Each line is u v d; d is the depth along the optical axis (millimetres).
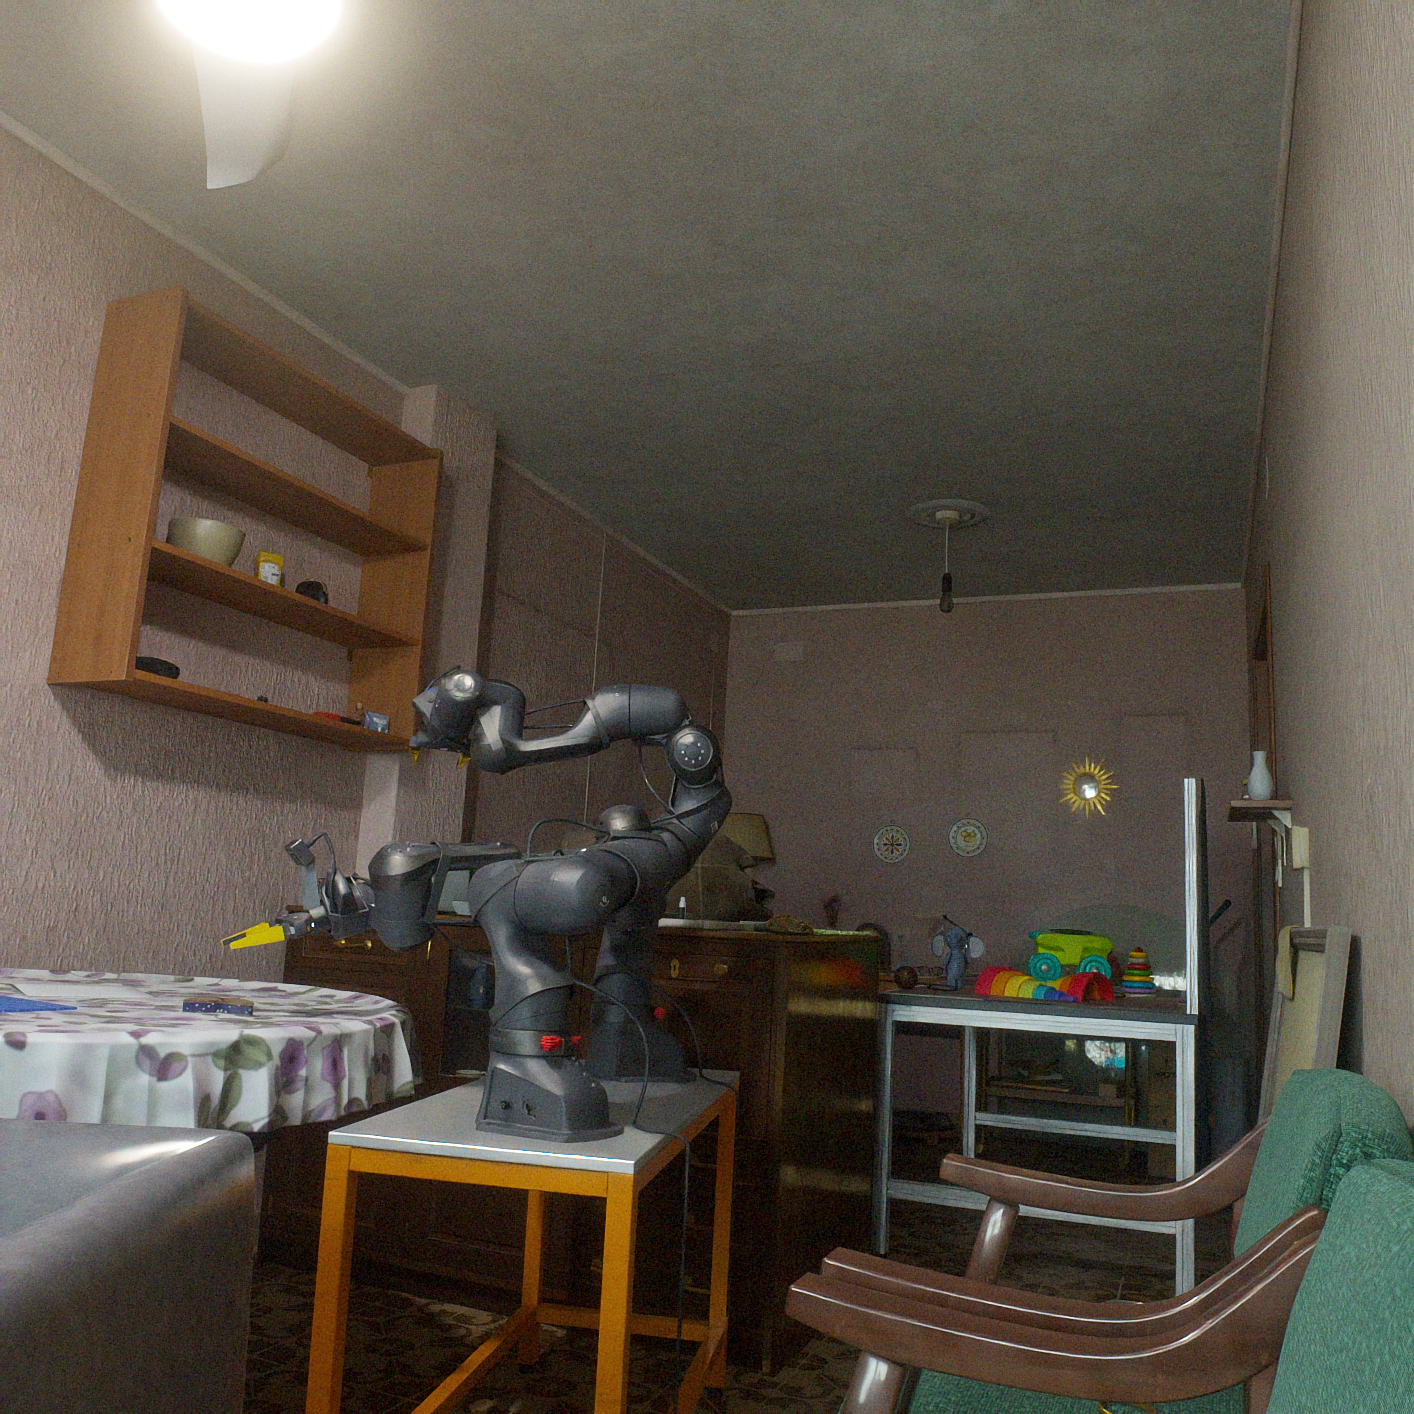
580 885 1677
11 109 2460
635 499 4735
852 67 2248
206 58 1725
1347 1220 747
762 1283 2440
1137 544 4950
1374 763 1505
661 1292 2528
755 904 3229
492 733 2251
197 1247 926
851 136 2454
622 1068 2203
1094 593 5641
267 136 1926
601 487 4619
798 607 6234
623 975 2245
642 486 4586
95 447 2656
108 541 2580
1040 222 2719
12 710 2502
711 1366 2145
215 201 2789
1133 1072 5067
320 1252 1535
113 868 2736
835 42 2183
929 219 2735
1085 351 3322
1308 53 1943
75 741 2648
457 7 2137
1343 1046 1869
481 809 4166
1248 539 4718
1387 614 1375
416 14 2158
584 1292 2589
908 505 4641
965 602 5886
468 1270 2710
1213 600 5439
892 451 4116
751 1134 2507
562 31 2189
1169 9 2046
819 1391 2336
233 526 2841
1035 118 2362
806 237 2838
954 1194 3241
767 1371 2403
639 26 2168
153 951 2837
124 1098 1455
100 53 2283
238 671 3117
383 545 3469
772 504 4712
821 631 6180
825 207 2711
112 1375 752
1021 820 5607
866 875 5855
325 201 2775
